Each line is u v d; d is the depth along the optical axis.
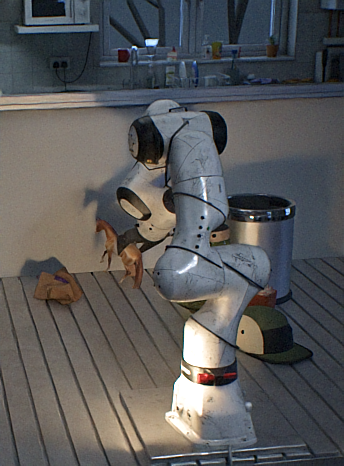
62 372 2.369
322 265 3.146
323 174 3.123
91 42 6.930
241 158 3.068
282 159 3.087
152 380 2.326
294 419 2.098
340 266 3.131
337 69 7.230
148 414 2.104
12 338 2.593
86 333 2.615
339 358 2.412
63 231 3.075
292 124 3.052
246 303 1.971
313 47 7.149
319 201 3.154
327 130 3.074
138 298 2.878
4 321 2.718
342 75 7.102
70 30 6.520
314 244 3.205
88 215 3.067
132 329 2.636
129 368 2.383
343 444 1.985
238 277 1.934
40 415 2.145
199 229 1.925
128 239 2.597
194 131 1.968
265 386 2.263
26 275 3.110
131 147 2.060
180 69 6.849
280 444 1.960
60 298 2.848
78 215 3.063
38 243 3.078
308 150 3.088
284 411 2.136
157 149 2.009
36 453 1.978
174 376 2.353
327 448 1.970
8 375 2.359
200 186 1.936
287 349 2.444
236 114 3.016
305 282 2.985
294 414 2.121
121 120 2.975
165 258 1.927
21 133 2.949
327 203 3.160
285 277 2.797
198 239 1.920
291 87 2.969
